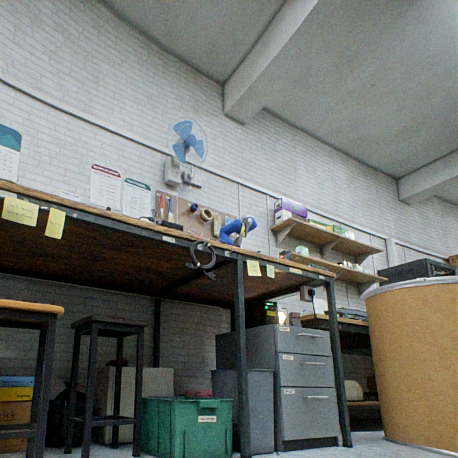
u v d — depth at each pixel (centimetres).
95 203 223.9
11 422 153.1
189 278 194.2
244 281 202.7
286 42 250.6
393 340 199.9
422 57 309.5
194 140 239.0
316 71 304.8
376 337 212.0
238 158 306.4
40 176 208.7
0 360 178.7
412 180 440.8
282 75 272.1
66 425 162.1
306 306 316.6
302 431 161.4
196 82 296.0
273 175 327.9
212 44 280.2
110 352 209.9
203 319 252.2
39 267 182.2
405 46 298.9
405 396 191.8
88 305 208.4
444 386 181.8
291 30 248.1
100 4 257.0
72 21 242.1
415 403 187.8
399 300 199.8
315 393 171.3
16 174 201.1
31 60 221.0
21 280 191.4
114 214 128.0
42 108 218.1
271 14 265.1
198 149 247.0
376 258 396.5
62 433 160.9
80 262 173.7
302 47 254.4
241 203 297.6
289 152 348.1
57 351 194.0
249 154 315.3
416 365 189.4
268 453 151.8
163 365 227.4
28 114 212.6
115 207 230.9
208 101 299.6
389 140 387.3
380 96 334.1
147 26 269.3
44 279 192.5
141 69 266.6
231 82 302.8
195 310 250.0
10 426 126.0
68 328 199.6
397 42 295.0
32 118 213.4
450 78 331.5
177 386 229.9
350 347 283.2
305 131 368.4
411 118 362.5
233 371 159.7
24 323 134.8
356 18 275.3
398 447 183.5
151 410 147.6
